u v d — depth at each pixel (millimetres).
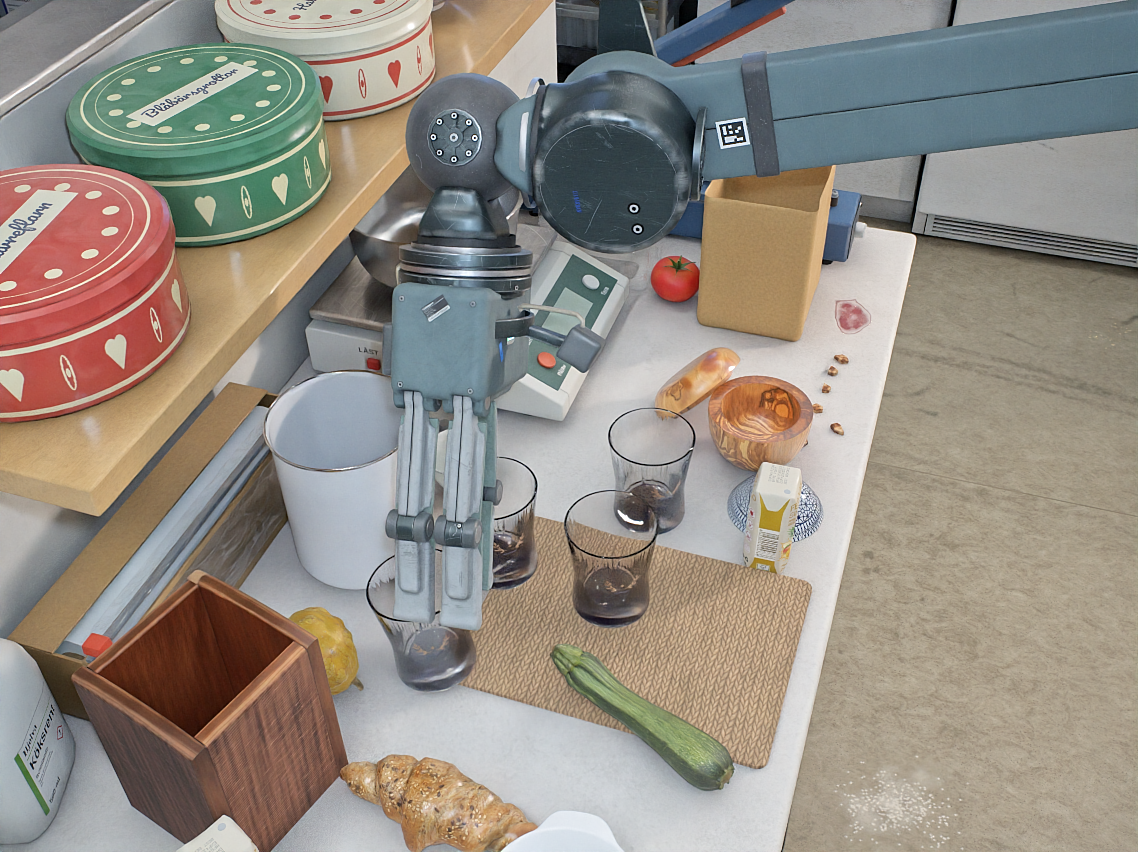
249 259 843
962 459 2512
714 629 1038
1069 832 1869
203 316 792
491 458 875
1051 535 2345
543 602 1064
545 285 1324
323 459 1120
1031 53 706
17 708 855
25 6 1416
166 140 815
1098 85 711
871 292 1421
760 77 741
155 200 755
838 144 763
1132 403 2639
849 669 2111
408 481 792
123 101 860
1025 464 2498
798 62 733
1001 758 1970
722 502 1161
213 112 845
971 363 2755
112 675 836
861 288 1428
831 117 752
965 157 2914
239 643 899
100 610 966
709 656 1016
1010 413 2620
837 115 751
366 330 1264
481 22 1148
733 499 1149
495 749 956
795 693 991
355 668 987
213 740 781
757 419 1216
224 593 869
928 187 2994
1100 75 707
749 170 786
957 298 2948
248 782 833
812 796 1924
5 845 900
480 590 810
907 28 2823
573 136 722
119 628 940
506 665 1013
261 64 903
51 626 946
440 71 1068
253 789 841
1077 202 2894
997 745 1989
